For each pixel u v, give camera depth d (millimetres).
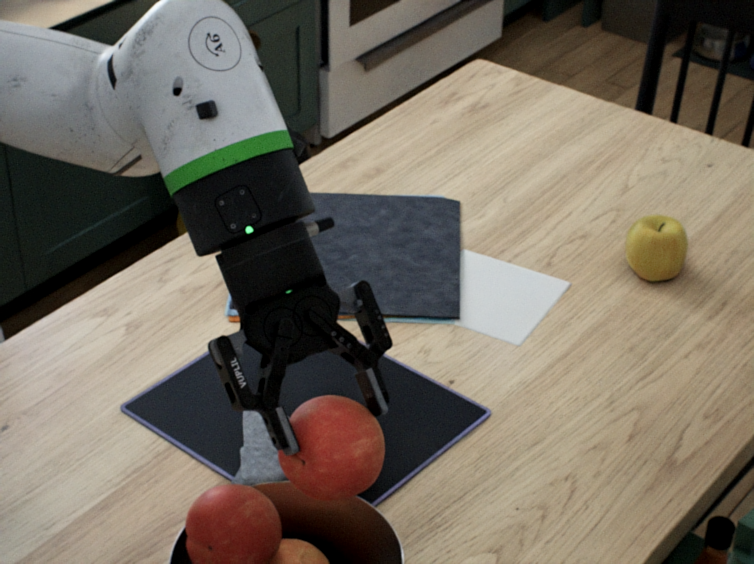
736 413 1570
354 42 3411
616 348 1664
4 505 1439
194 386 1594
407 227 1860
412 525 1422
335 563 1338
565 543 1404
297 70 3341
